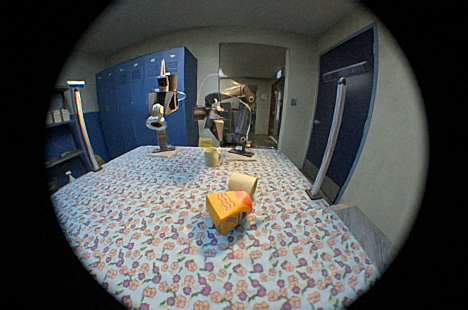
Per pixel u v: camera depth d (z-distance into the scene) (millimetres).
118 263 134
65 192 236
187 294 124
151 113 270
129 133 1357
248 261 199
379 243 289
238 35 1279
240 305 114
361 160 799
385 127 553
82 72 915
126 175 468
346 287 103
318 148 1522
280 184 488
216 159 627
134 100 1190
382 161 581
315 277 145
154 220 276
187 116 1338
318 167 1498
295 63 1398
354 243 189
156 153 736
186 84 1206
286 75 1542
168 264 172
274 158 764
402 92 370
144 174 500
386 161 544
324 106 1354
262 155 811
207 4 803
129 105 1211
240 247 233
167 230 255
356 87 798
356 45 652
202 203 372
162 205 338
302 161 1975
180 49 993
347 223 470
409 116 349
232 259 204
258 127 4785
